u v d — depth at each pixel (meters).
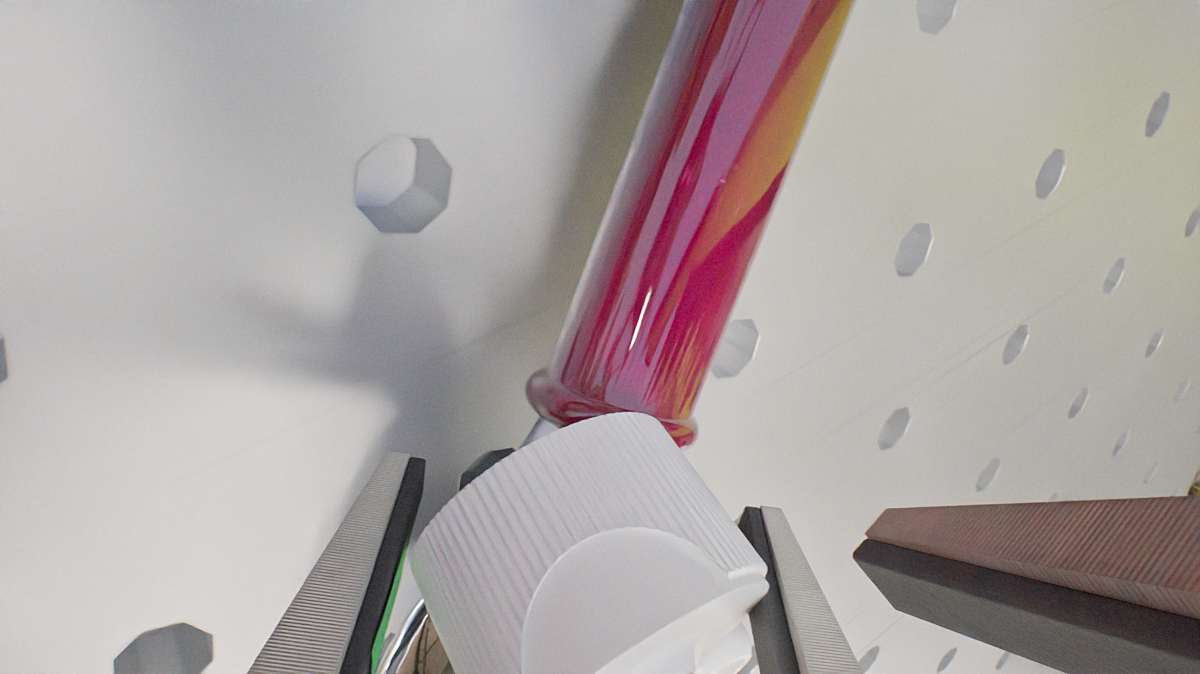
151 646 0.111
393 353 0.103
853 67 0.130
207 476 0.095
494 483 0.075
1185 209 0.244
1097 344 0.248
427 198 0.102
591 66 0.102
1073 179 0.191
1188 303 0.286
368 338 0.100
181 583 0.099
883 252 0.157
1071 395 0.254
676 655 0.076
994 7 0.145
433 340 0.106
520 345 0.114
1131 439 0.317
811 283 0.148
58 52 0.070
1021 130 0.168
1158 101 0.207
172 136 0.078
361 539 0.078
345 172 0.089
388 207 0.106
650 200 0.090
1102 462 0.306
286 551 0.106
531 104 0.099
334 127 0.086
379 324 0.100
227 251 0.086
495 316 0.110
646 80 0.107
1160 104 0.208
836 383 0.168
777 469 0.169
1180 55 0.197
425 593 0.080
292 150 0.085
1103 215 0.210
